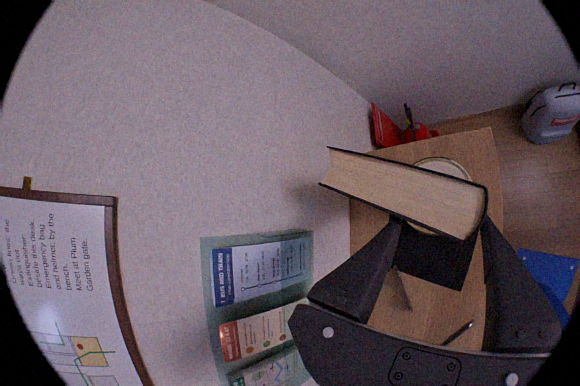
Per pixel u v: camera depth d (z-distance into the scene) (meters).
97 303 0.144
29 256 0.079
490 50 0.330
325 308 0.103
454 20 0.289
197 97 0.295
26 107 0.081
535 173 0.504
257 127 0.380
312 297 0.105
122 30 0.185
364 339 0.064
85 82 0.157
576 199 0.279
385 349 0.056
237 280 0.287
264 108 0.397
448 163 0.323
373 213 0.515
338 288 0.104
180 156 0.272
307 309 0.093
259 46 0.400
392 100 0.769
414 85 0.632
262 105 0.394
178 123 0.271
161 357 0.189
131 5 0.184
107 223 0.176
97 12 0.137
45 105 0.109
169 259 0.242
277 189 0.401
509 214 0.618
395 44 0.440
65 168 0.144
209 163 0.305
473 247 0.298
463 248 0.316
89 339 0.114
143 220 0.224
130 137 0.217
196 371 0.220
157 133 0.247
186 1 0.265
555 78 0.241
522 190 0.566
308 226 0.454
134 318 0.182
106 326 0.142
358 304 0.089
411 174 0.130
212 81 0.316
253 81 0.382
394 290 0.433
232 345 0.258
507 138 0.634
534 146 0.504
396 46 0.447
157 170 0.245
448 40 0.365
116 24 0.174
